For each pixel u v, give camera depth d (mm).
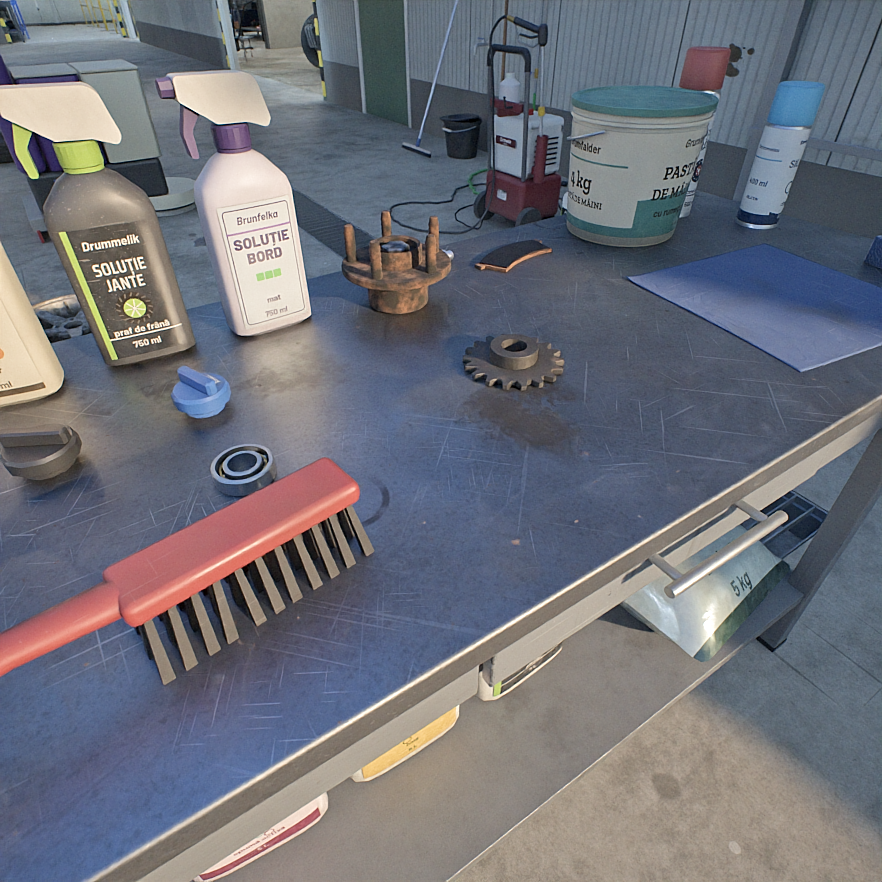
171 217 3657
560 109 4067
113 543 438
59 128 507
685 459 505
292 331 696
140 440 536
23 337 550
